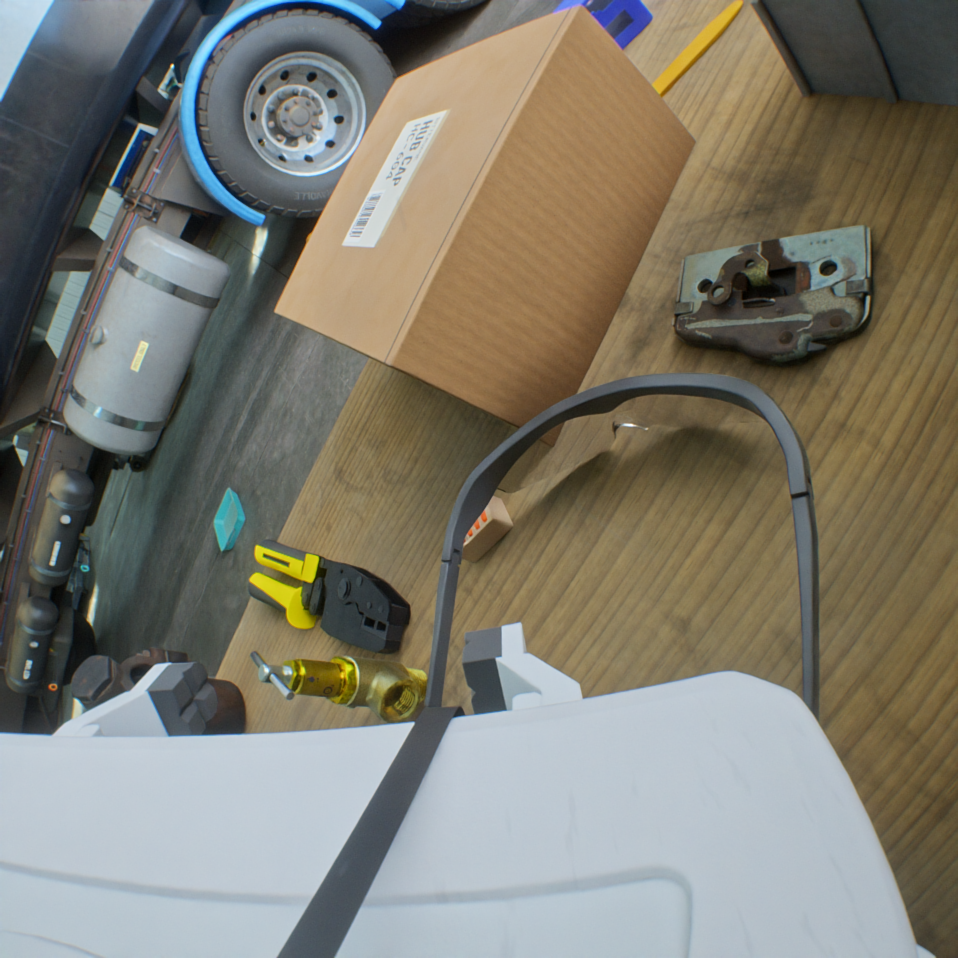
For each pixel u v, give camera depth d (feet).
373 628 1.183
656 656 0.769
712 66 0.978
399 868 0.218
